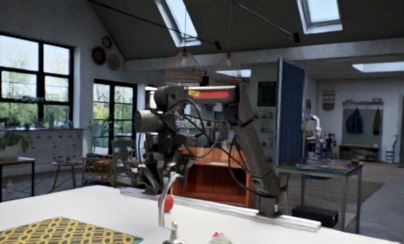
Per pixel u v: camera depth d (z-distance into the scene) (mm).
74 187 5840
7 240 997
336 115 12423
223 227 1169
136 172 1124
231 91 1119
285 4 6642
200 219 1251
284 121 3899
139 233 1086
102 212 1304
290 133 4105
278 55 7317
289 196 5976
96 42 8948
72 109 8743
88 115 8853
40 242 986
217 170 3022
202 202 1419
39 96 8033
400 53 6208
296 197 5919
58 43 8241
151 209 1363
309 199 5806
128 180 4412
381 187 7102
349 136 12195
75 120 8710
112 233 1072
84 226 1131
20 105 25638
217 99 1095
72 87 8714
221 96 1103
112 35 9246
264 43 7453
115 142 4488
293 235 1114
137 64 9419
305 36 6944
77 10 8462
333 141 3868
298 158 4293
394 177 8442
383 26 6199
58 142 7904
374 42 6364
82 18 8583
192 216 1285
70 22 8322
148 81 10525
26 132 7302
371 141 11835
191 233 1100
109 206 1390
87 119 8835
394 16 6008
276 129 3676
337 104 12398
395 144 11481
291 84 3990
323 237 1107
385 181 7832
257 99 9586
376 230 4295
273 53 7374
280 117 3804
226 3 7147
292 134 4129
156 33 8539
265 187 1202
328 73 10997
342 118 12319
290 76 3962
